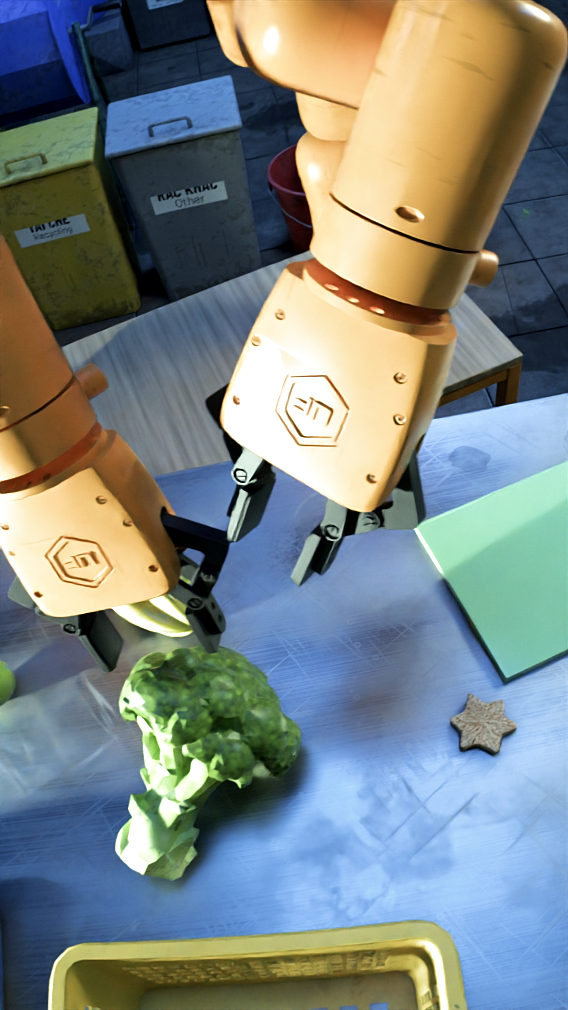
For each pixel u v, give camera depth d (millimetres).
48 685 665
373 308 329
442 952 411
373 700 613
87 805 595
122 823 582
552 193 2292
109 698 649
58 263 2033
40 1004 505
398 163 288
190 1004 492
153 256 2077
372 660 634
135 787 599
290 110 2864
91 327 2225
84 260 2040
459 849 533
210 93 1890
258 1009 485
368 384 344
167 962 440
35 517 420
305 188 923
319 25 307
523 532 672
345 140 832
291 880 539
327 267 324
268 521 735
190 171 1861
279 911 526
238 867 550
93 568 440
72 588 449
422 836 543
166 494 775
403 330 327
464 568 660
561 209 2236
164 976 471
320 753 594
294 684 632
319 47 314
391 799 564
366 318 323
